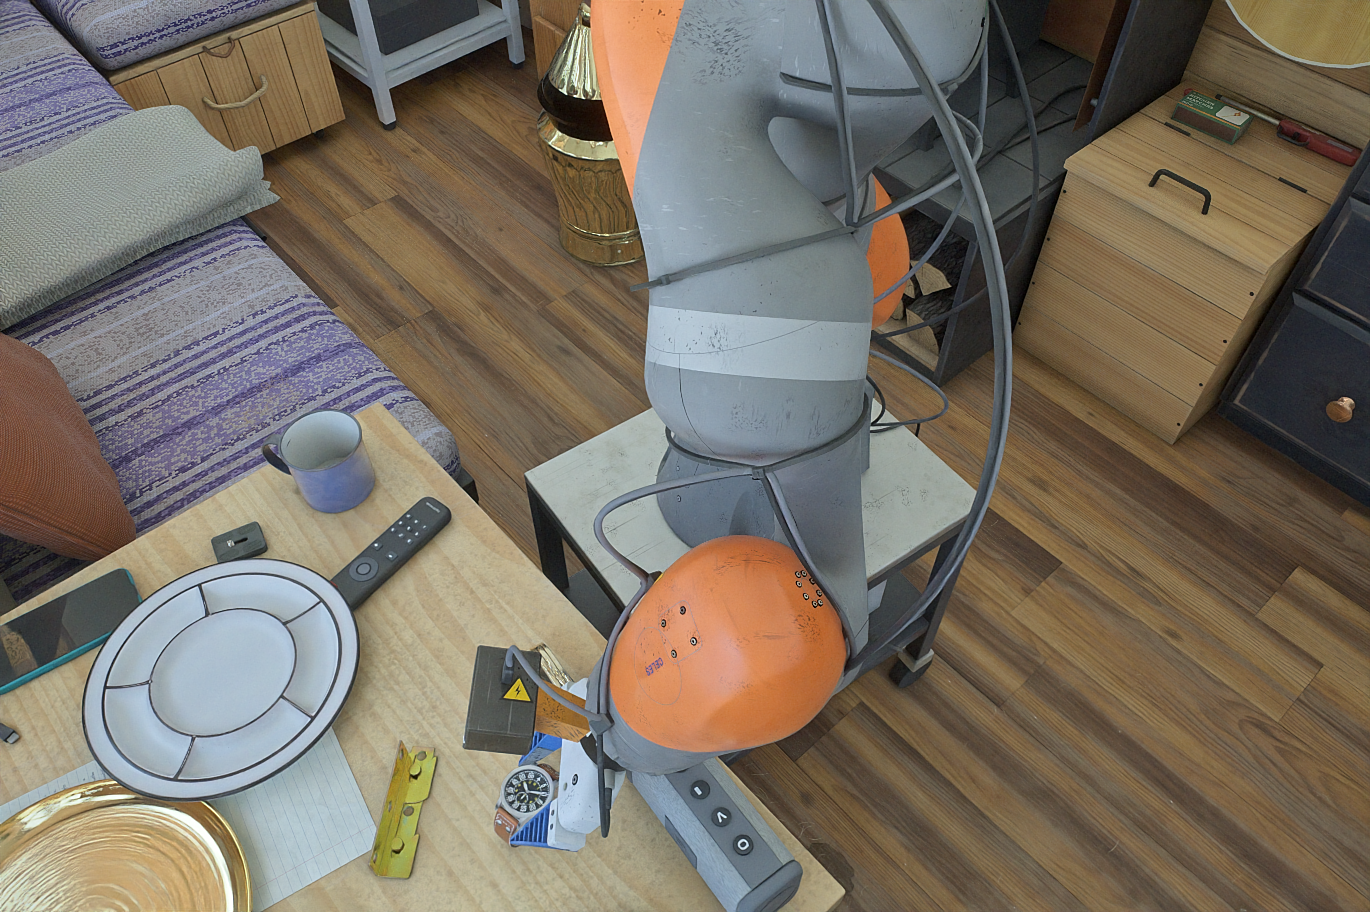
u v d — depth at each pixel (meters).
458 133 2.611
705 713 0.604
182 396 1.411
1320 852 1.469
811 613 0.603
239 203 1.654
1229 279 1.682
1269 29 1.641
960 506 1.268
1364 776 1.541
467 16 2.666
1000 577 1.767
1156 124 1.845
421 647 1.008
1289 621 1.711
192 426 1.376
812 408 0.580
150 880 0.865
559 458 1.317
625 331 2.152
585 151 2.044
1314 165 1.769
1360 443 1.740
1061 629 1.702
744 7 0.541
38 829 0.890
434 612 1.033
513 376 2.070
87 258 1.497
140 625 0.996
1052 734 1.586
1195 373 1.828
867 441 1.269
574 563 1.786
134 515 1.285
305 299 1.550
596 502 1.273
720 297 0.567
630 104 0.572
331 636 1.000
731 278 0.564
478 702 0.703
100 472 1.220
